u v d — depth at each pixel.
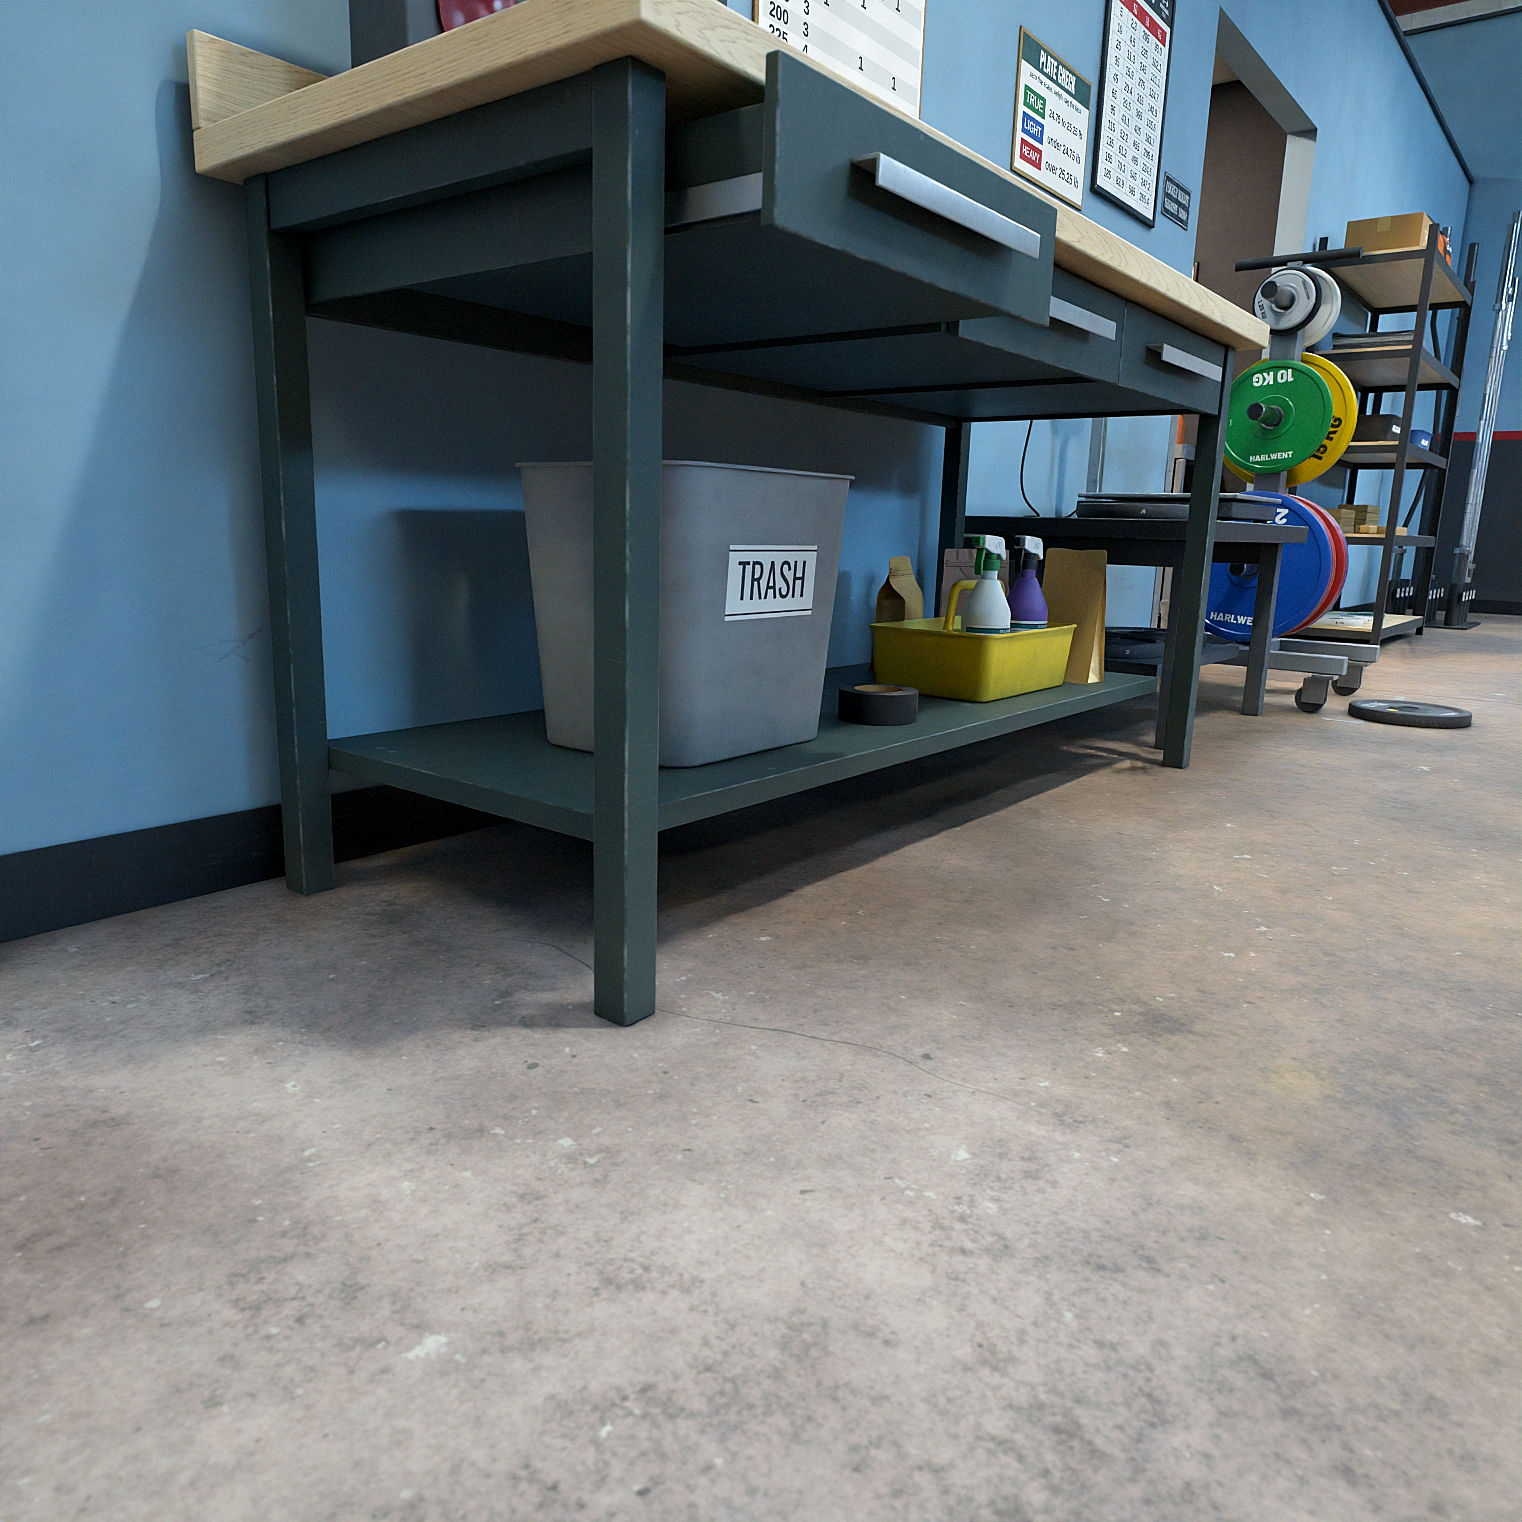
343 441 1.491
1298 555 3.287
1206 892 1.556
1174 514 2.516
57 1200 0.794
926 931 1.374
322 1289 0.710
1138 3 3.180
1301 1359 0.674
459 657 1.691
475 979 1.193
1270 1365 0.668
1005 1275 0.742
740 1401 0.629
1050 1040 1.088
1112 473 3.572
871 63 2.253
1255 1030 1.123
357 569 1.536
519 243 1.091
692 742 1.354
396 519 1.571
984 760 2.411
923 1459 0.593
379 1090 0.958
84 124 1.202
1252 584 3.375
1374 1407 0.638
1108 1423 0.621
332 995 1.144
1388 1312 0.717
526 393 1.715
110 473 1.274
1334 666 3.144
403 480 1.571
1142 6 3.203
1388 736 2.853
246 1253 0.743
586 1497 0.565
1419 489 6.753
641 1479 0.576
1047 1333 0.690
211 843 1.428
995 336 1.469
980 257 1.173
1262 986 1.234
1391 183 5.972
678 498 1.264
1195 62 3.598
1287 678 3.992
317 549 1.379
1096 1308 0.713
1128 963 1.290
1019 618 2.103
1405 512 7.780
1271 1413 0.631
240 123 1.201
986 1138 0.909
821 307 1.313
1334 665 3.144
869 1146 0.893
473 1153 0.867
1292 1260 0.766
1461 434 8.069
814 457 2.316
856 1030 1.098
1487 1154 0.906
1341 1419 0.628
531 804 1.197
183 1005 1.111
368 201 1.156
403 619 1.605
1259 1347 0.683
